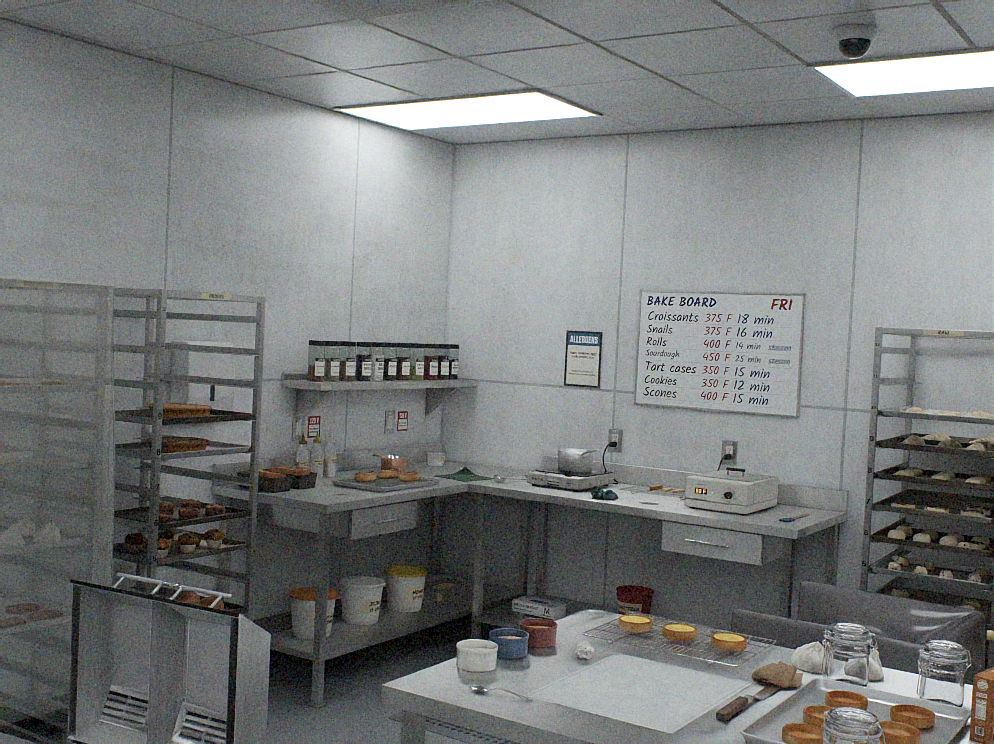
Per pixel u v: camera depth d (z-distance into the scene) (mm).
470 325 6512
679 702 2344
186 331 5006
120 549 4298
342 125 5769
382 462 5919
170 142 4871
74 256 4510
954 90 4564
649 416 5882
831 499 5331
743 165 5593
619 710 2275
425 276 6420
